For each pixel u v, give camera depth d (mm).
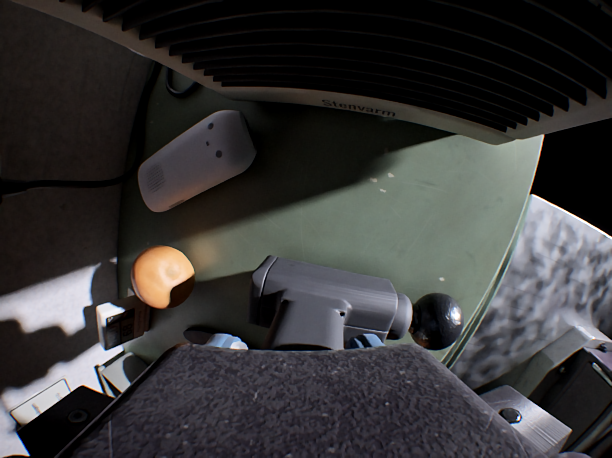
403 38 58
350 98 134
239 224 217
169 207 201
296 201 199
